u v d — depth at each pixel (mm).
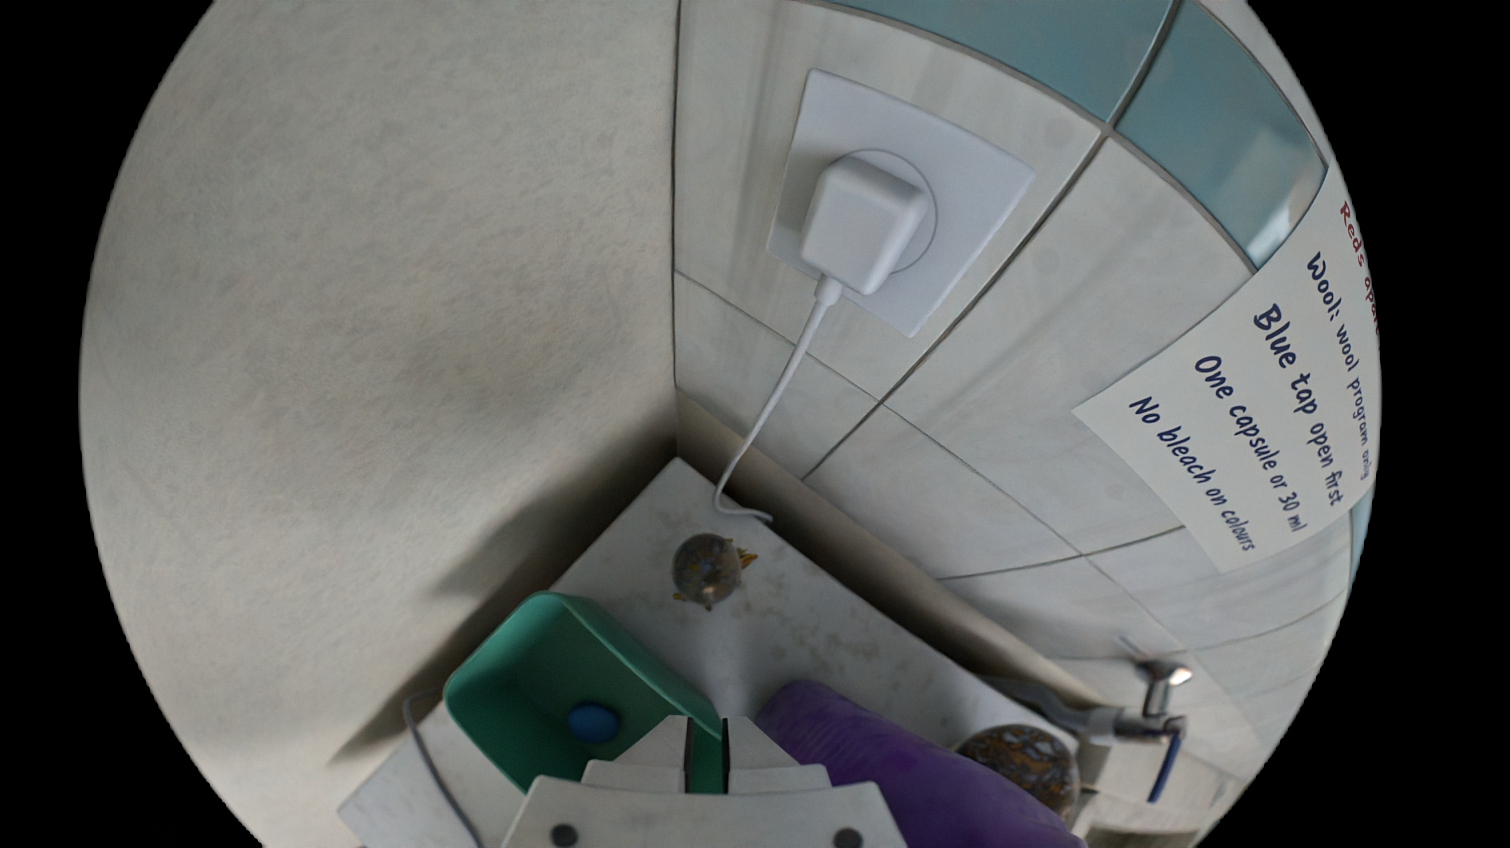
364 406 107
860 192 98
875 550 333
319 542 108
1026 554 183
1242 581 73
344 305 84
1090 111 58
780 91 111
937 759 100
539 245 139
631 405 310
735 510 324
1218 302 57
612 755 211
